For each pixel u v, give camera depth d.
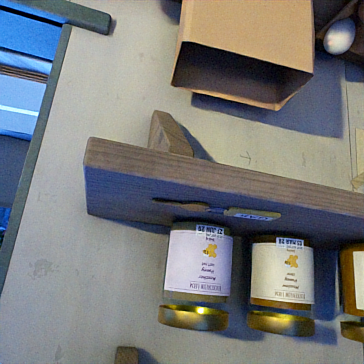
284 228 0.321
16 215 0.340
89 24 0.418
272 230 0.339
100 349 0.331
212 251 0.300
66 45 0.411
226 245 0.311
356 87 0.563
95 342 0.331
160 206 0.278
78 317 0.333
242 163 0.447
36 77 0.532
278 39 0.350
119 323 0.343
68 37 0.414
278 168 0.463
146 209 0.297
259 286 0.329
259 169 0.453
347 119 0.535
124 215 0.341
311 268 0.333
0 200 0.772
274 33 0.350
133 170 0.197
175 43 0.466
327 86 0.541
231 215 0.265
